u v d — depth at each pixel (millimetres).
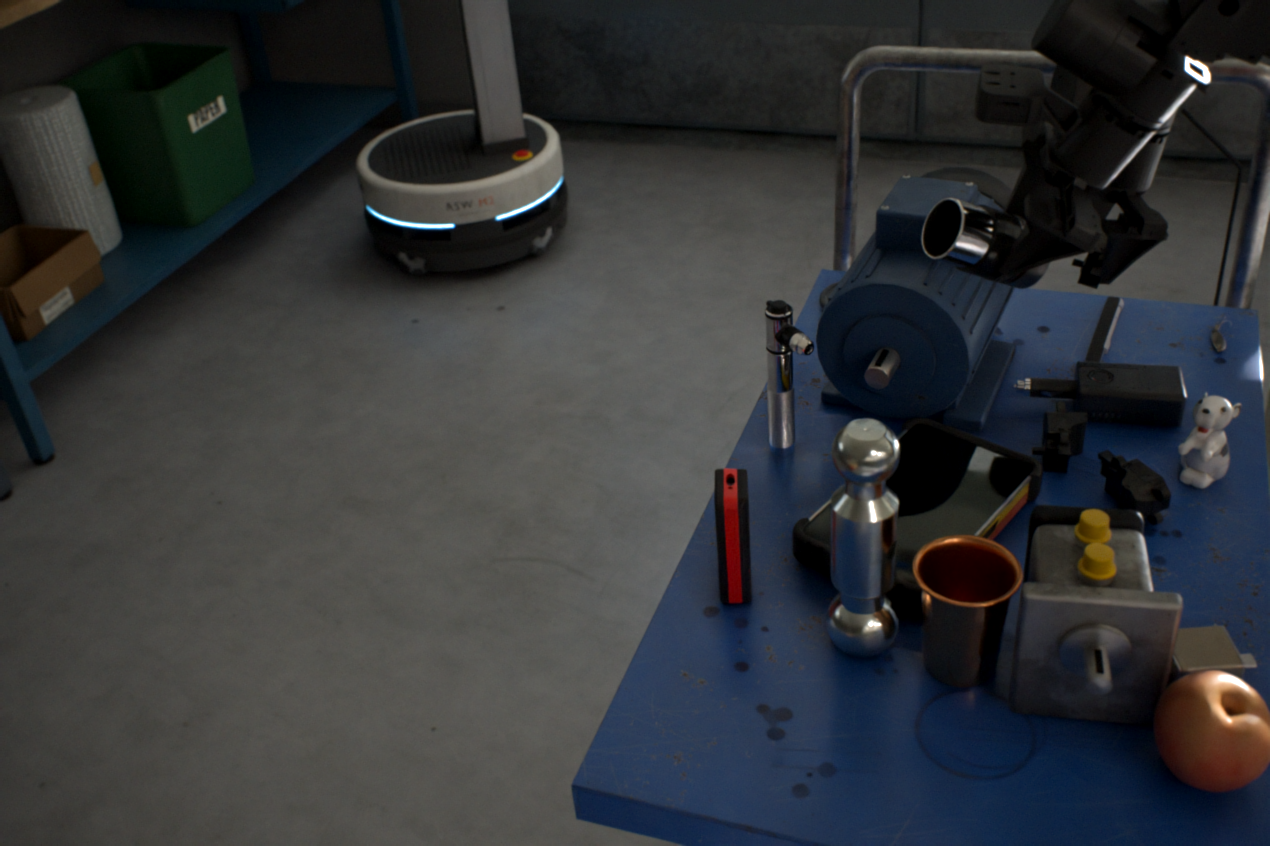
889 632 1046
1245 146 3472
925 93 3687
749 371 2845
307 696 2137
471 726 2055
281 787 1983
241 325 3198
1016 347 1438
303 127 3780
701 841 968
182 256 3148
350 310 3218
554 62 4024
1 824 1967
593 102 4056
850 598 1036
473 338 3057
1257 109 3410
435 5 3909
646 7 3825
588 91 4040
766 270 3220
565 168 3835
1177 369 1312
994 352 1408
